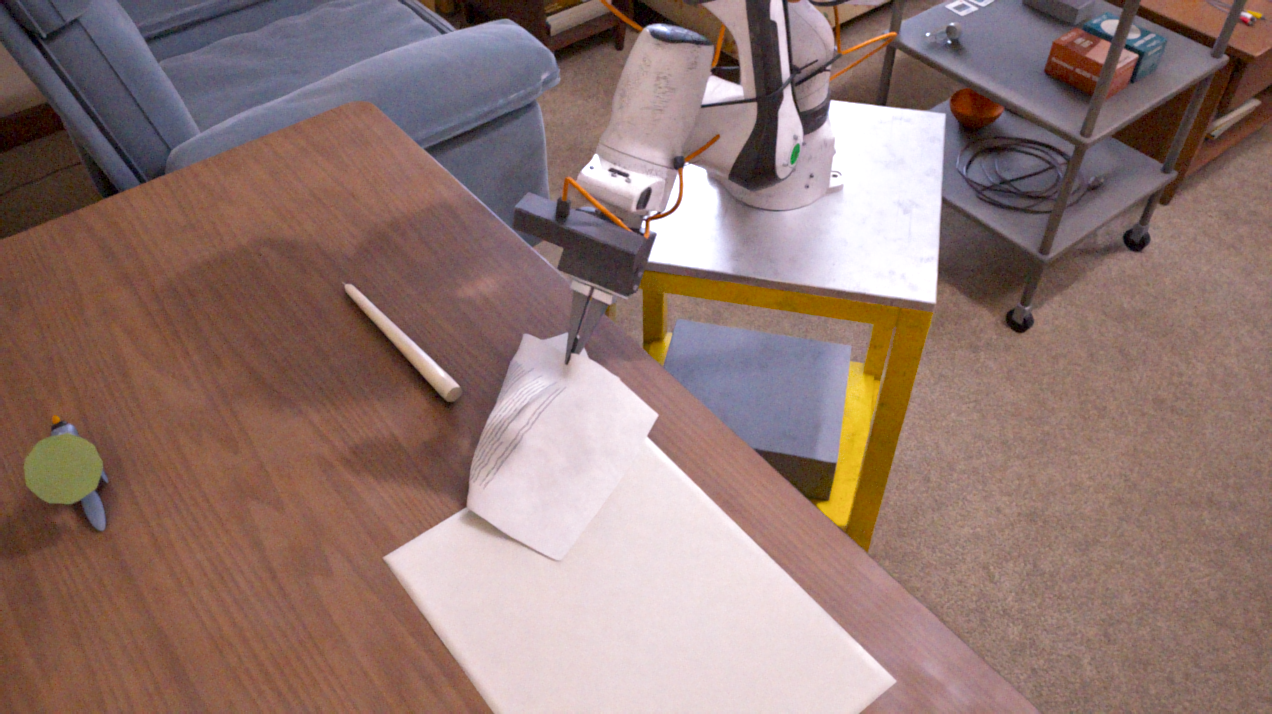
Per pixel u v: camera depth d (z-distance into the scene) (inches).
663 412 46.22
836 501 67.69
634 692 37.37
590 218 39.10
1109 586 72.85
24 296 52.01
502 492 42.43
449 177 58.02
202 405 46.94
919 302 50.44
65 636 39.26
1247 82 90.57
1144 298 92.32
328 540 41.96
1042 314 91.18
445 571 40.89
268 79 83.69
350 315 50.71
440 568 40.98
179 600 40.22
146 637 39.18
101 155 67.82
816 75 50.54
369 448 45.12
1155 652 69.49
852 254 52.74
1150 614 71.36
